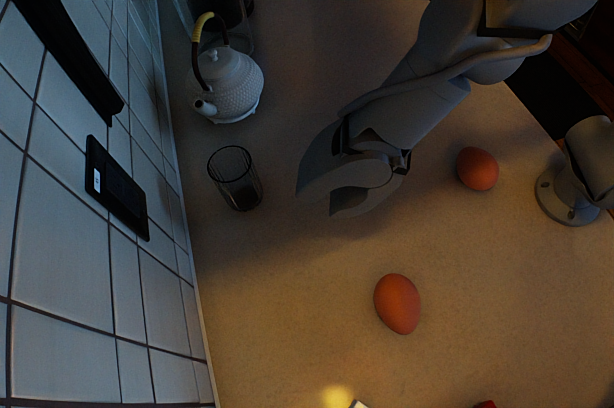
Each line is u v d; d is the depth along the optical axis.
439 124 0.625
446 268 0.501
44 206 0.237
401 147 0.337
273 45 0.776
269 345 0.474
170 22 0.869
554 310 0.455
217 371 0.464
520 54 0.240
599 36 1.640
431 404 0.420
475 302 0.474
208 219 0.578
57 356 0.201
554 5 0.211
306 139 0.638
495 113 0.626
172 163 0.623
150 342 0.331
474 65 0.250
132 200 0.382
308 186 0.384
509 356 0.435
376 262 0.515
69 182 0.279
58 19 0.292
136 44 0.614
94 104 0.362
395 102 0.309
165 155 0.594
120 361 0.270
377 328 0.471
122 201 0.355
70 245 0.255
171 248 0.480
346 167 0.351
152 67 0.688
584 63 1.835
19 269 0.194
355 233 0.540
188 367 0.400
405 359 0.449
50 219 0.239
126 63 0.525
